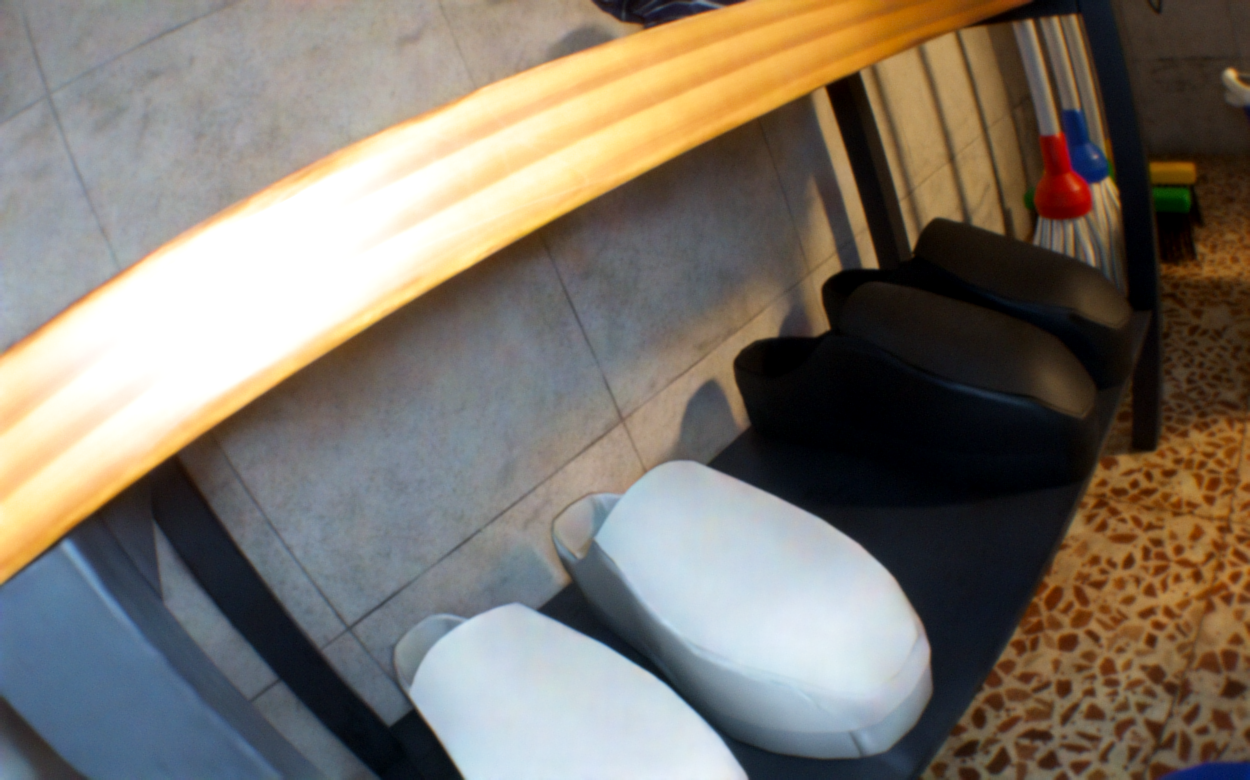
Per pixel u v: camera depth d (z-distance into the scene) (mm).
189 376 77
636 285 534
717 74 124
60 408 66
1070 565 474
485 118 97
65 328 66
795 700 264
